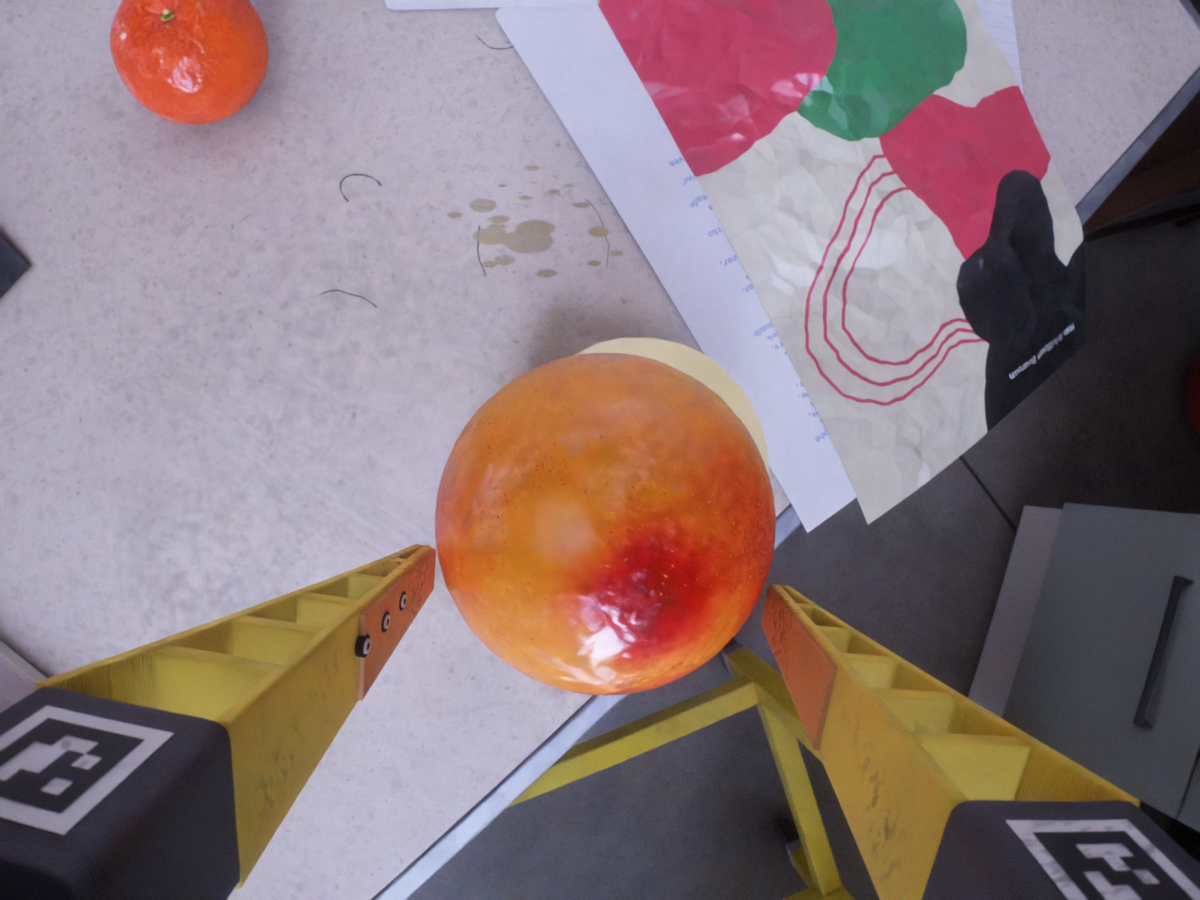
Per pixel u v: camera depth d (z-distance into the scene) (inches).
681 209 11.87
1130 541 35.14
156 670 2.95
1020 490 47.37
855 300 12.48
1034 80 13.41
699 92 11.89
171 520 10.46
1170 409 50.19
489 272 11.38
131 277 10.34
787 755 35.39
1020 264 13.15
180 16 8.66
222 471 10.61
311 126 10.85
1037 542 45.01
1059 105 13.52
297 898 10.74
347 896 10.89
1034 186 13.25
